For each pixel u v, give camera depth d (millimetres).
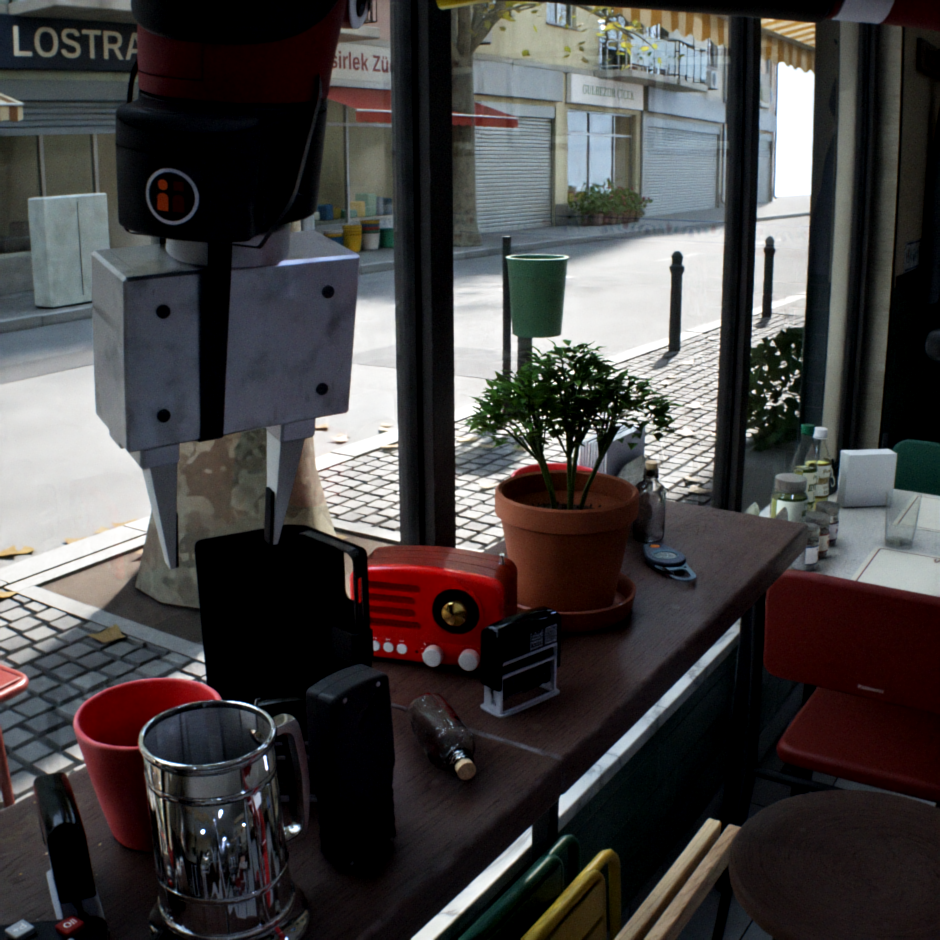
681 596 1199
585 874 1402
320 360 523
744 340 2361
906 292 3482
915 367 3797
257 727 669
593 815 1822
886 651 1678
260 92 426
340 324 520
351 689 704
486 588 999
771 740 2766
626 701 971
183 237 425
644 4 535
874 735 1923
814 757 1871
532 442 1084
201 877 619
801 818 1248
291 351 511
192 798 605
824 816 1249
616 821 1918
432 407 1382
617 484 1177
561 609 1121
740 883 1140
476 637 1015
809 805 1275
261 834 629
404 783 841
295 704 799
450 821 790
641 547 1354
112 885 709
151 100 432
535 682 967
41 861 731
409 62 1272
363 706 714
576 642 1089
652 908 1356
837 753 1869
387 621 1039
